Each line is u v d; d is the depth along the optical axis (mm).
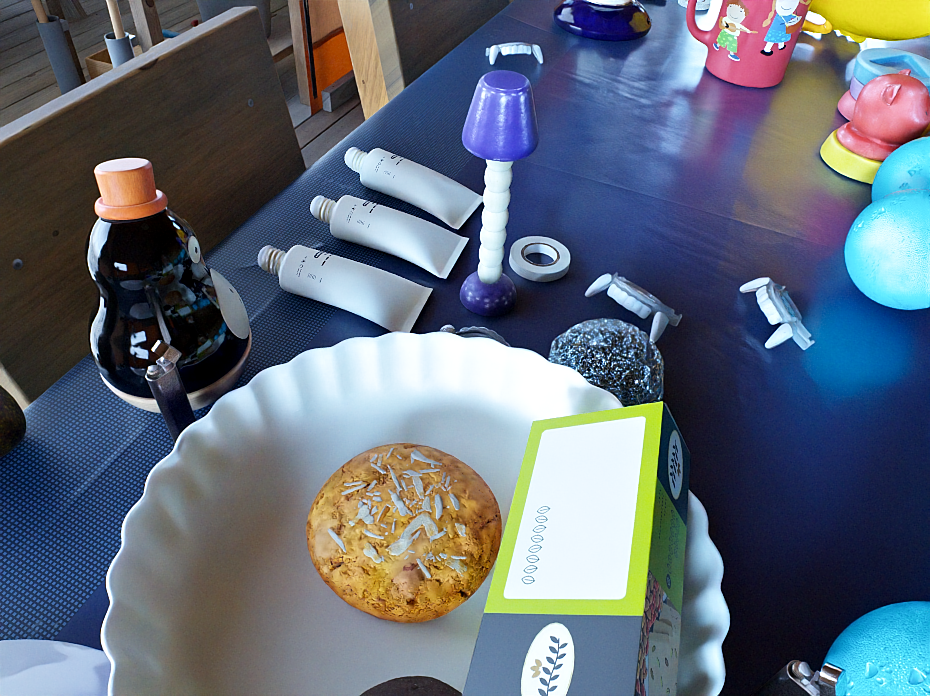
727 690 310
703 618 298
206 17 2132
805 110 751
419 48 883
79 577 334
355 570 317
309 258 469
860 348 479
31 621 317
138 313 345
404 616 310
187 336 359
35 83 2383
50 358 496
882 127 612
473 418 409
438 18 912
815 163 665
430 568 318
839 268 544
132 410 409
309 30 2074
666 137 686
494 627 276
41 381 492
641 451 303
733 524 373
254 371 437
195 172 595
